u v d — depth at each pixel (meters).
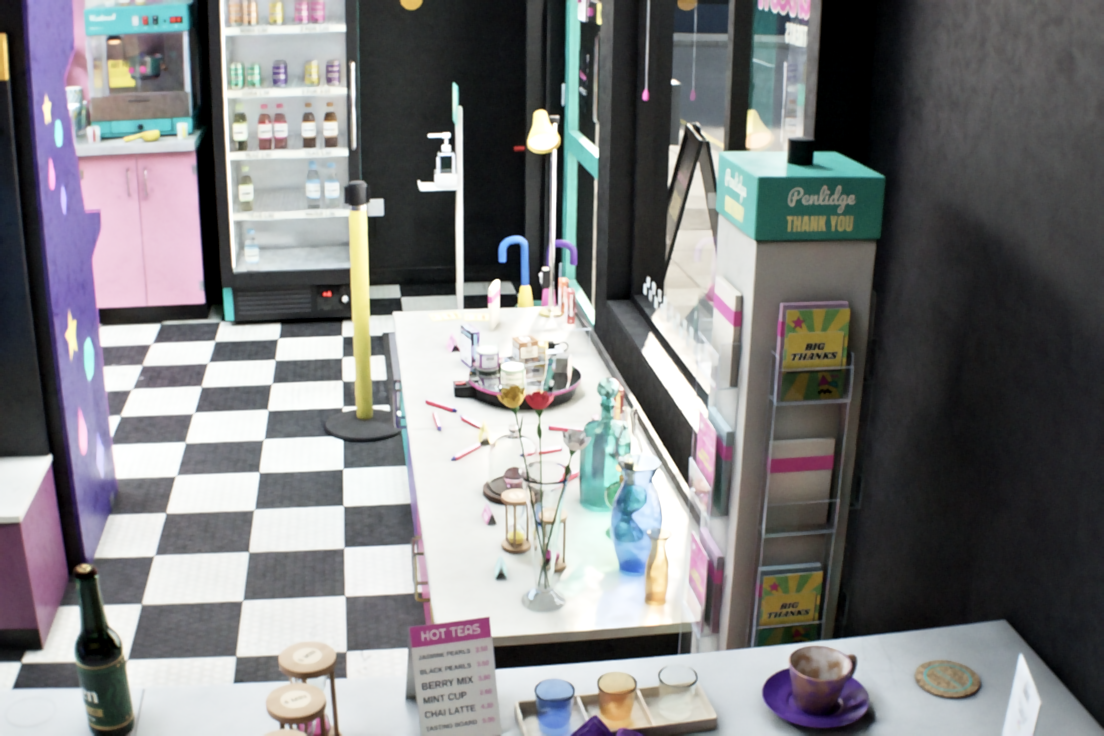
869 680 1.610
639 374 4.126
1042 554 1.648
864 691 1.557
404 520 4.061
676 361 3.996
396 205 6.508
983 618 1.822
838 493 2.007
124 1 5.570
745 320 1.946
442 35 6.251
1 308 3.291
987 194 1.770
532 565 2.768
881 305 2.177
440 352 4.110
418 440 3.421
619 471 2.844
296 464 4.459
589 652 2.536
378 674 3.215
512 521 2.970
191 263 5.875
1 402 3.379
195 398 5.050
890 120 2.094
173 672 3.182
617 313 4.474
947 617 1.945
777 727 1.514
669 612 2.582
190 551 3.818
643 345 4.145
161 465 4.420
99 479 3.901
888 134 2.106
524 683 1.606
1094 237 1.495
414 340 4.222
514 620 2.546
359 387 4.722
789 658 1.542
